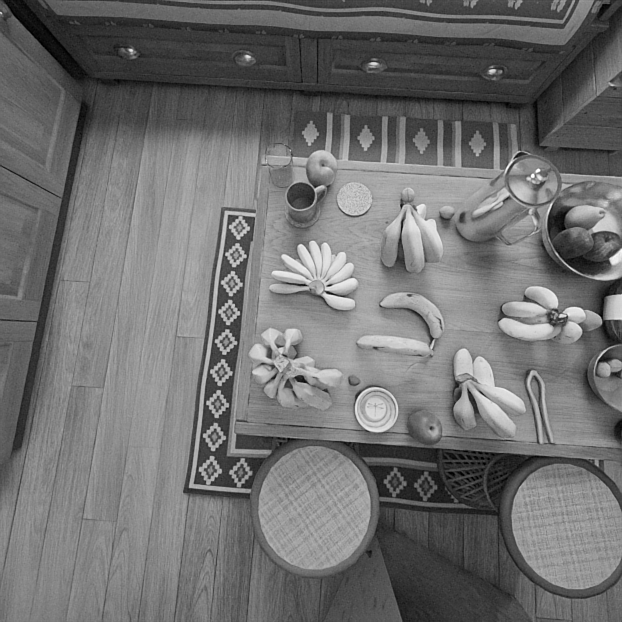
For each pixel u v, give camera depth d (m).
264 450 1.050
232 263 1.142
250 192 1.196
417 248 0.591
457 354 0.650
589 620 0.982
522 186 0.522
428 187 0.732
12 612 0.987
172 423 1.071
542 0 0.834
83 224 1.178
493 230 0.629
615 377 0.663
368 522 0.671
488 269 0.702
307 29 0.939
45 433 1.066
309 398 0.548
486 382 0.624
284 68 1.112
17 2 0.985
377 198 0.728
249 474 1.035
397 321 0.685
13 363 0.965
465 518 1.026
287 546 0.664
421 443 0.603
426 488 1.028
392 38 0.955
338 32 0.946
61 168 1.093
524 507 0.677
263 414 0.656
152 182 1.203
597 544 0.665
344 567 0.654
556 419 0.654
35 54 0.970
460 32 0.917
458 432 0.651
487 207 0.590
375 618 0.741
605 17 0.880
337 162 0.741
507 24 0.886
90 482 1.043
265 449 1.050
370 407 0.650
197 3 0.885
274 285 0.680
